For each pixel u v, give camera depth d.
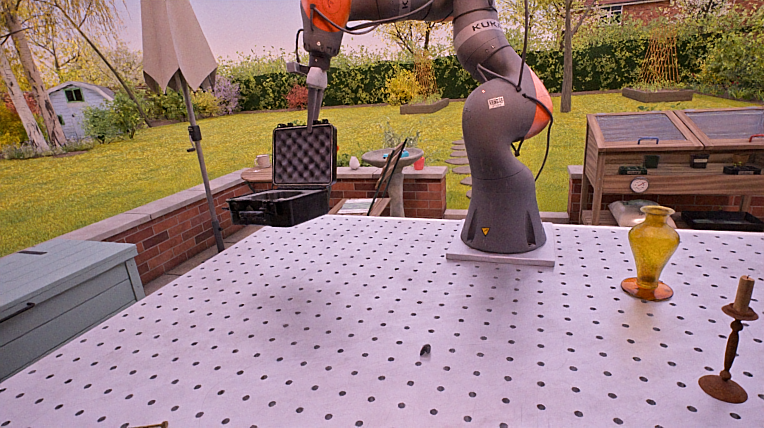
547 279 0.977
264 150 8.903
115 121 12.724
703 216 2.627
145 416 0.658
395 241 1.272
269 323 0.887
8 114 12.525
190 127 2.853
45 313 1.667
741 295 0.567
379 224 1.429
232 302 0.987
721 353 0.695
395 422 0.609
